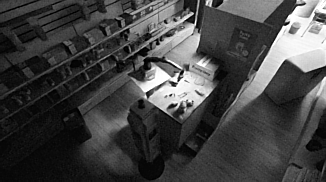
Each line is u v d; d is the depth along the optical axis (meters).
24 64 2.301
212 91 2.554
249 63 2.418
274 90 3.319
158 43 4.166
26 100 2.437
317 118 3.013
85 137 2.933
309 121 2.981
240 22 2.173
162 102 2.397
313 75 2.924
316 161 2.559
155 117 1.650
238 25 2.211
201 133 3.027
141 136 1.627
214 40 2.573
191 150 2.719
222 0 3.391
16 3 2.077
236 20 2.191
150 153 1.960
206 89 2.523
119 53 3.374
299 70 2.780
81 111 3.211
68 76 2.753
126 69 3.677
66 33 2.698
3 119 2.298
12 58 2.328
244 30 2.197
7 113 2.330
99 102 3.458
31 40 2.389
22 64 2.302
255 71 3.525
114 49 3.172
